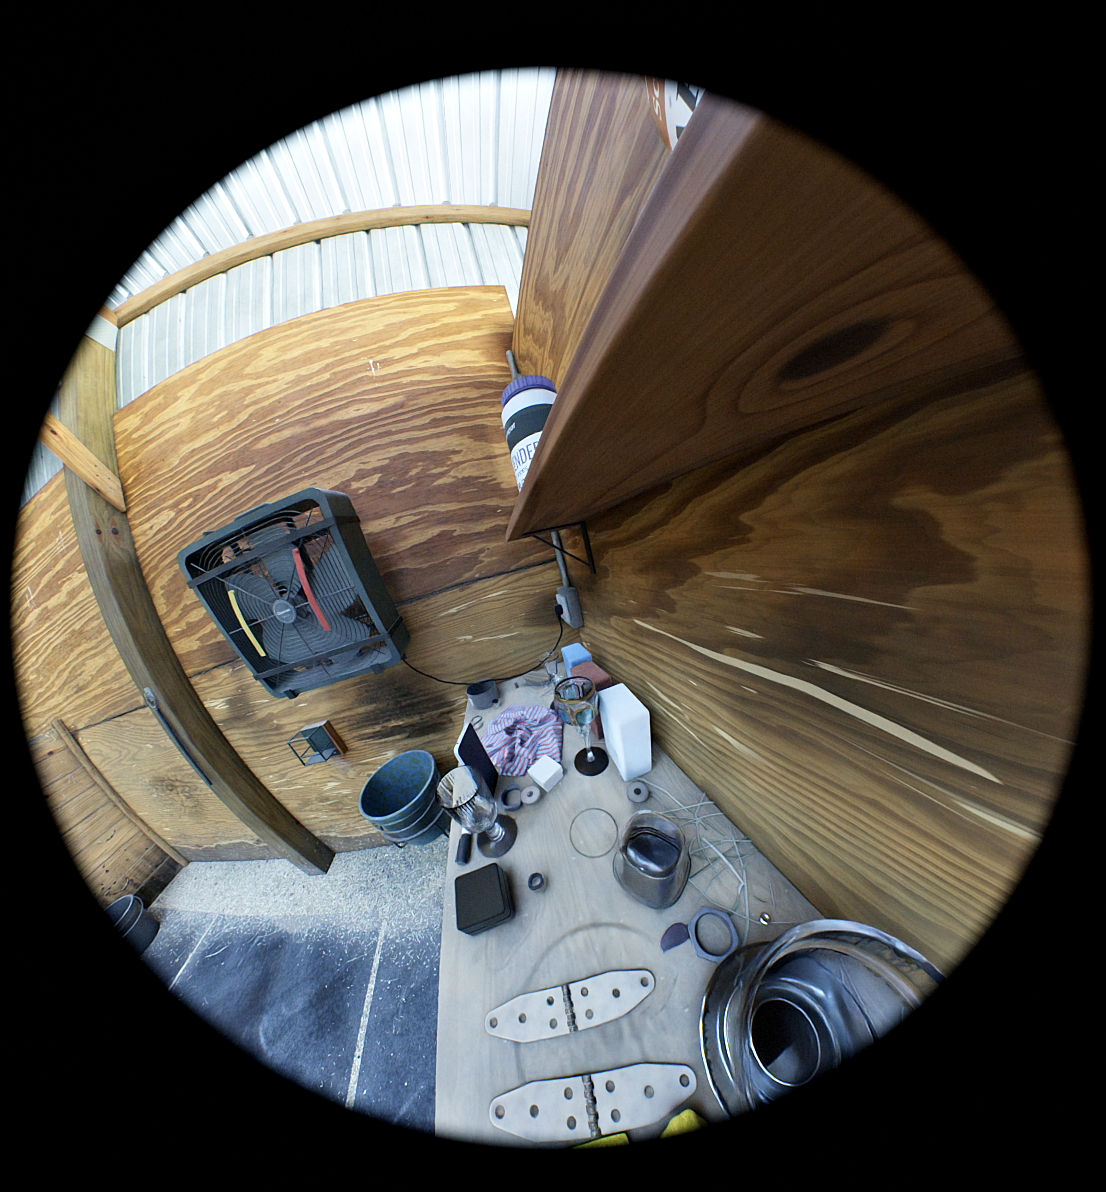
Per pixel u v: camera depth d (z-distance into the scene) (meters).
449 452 0.634
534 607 0.816
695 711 0.284
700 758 0.289
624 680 0.502
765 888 0.143
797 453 0.102
